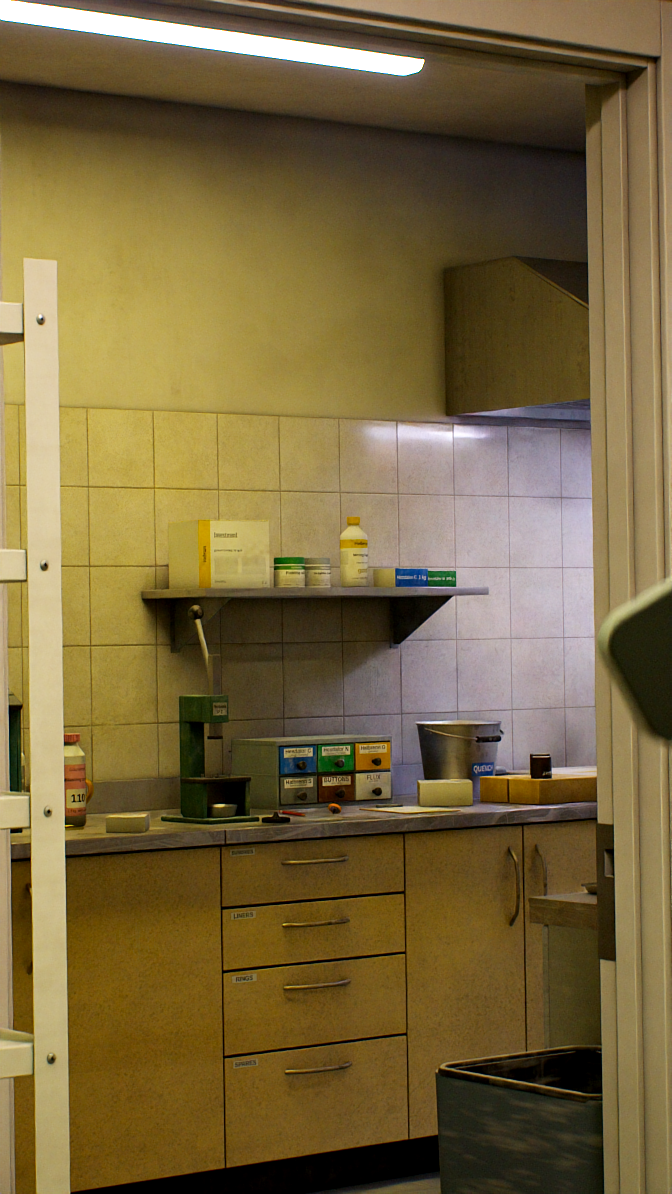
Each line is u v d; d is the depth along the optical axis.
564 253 7.960
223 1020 6.337
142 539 7.057
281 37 3.237
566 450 7.935
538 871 6.917
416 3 3.260
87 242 6.988
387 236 7.570
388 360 7.563
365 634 7.482
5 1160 2.892
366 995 6.583
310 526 7.379
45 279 2.485
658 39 3.496
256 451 7.278
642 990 3.516
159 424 7.096
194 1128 6.279
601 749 3.577
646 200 3.506
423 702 7.598
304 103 7.197
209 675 6.578
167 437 7.110
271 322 7.328
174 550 6.976
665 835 3.490
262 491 7.287
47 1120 2.467
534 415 7.804
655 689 0.418
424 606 7.428
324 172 7.445
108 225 7.027
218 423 7.207
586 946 4.263
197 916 6.297
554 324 7.300
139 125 7.091
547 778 7.052
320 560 7.118
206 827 6.392
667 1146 3.481
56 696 2.482
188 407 7.162
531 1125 3.868
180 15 3.123
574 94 7.135
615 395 3.536
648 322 3.503
